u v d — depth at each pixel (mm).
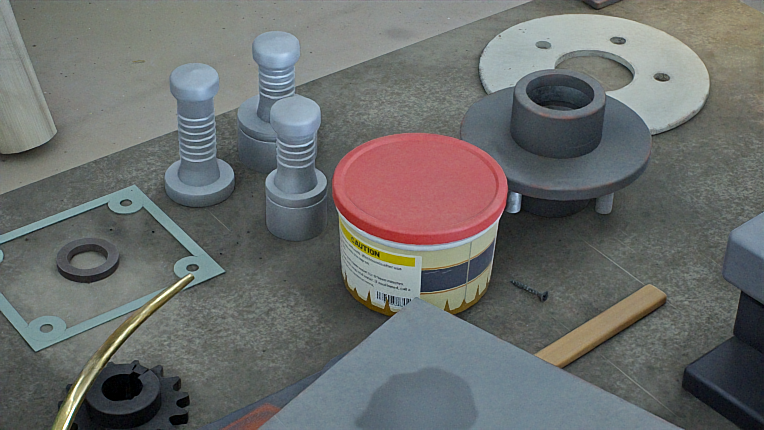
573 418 862
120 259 1172
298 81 2882
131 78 2878
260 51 1216
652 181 1265
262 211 1223
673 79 1376
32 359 1084
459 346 906
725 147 1306
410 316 926
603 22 1452
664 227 1217
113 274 1158
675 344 1110
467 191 1110
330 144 1297
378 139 1155
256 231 1202
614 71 1396
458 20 3069
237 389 1065
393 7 3104
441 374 887
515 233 1207
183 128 1201
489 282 1154
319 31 3025
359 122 1323
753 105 1357
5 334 1103
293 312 1129
